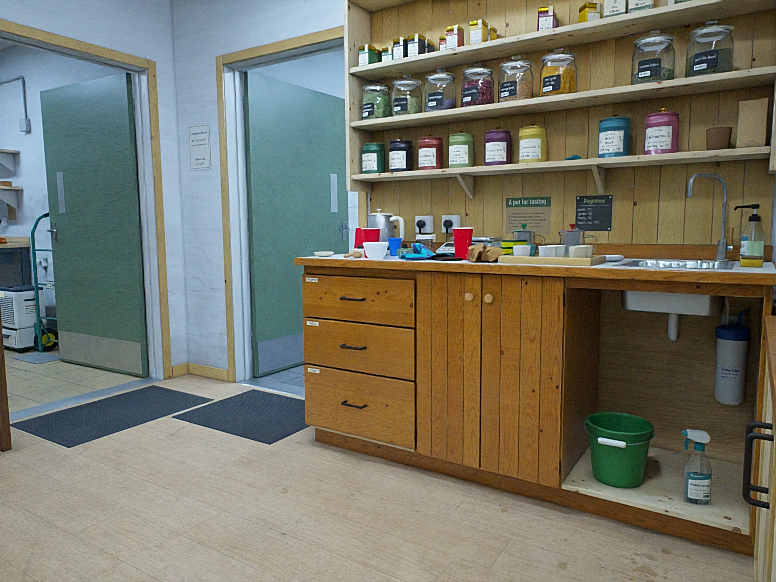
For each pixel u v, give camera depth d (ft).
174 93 12.471
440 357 7.322
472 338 7.047
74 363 14.211
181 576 5.540
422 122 8.875
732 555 5.844
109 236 12.873
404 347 7.605
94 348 13.595
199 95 12.087
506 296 6.751
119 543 6.127
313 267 8.431
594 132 7.780
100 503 7.014
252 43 11.120
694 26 7.035
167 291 12.528
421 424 7.579
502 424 6.938
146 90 11.939
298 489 7.328
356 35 9.228
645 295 6.246
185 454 8.484
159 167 12.202
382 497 7.096
